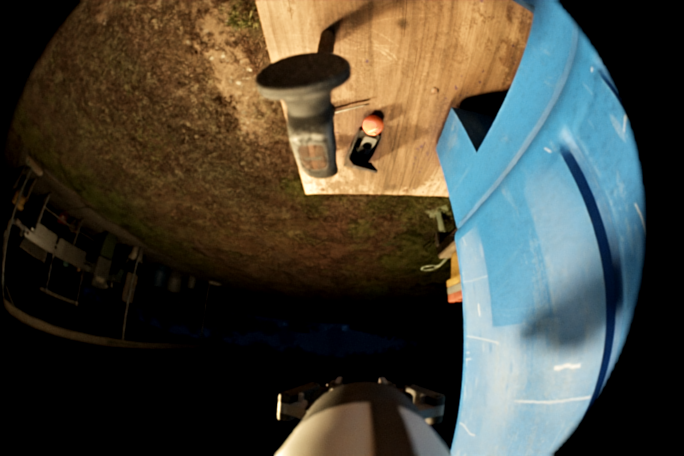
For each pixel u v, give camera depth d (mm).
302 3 200
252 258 3373
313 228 2221
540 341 106
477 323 226
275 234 2420
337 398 87
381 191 618
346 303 8383
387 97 345
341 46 265
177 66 699
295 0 195
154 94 815
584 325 59
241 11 509
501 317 178
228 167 1413
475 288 247
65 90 499
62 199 1862
